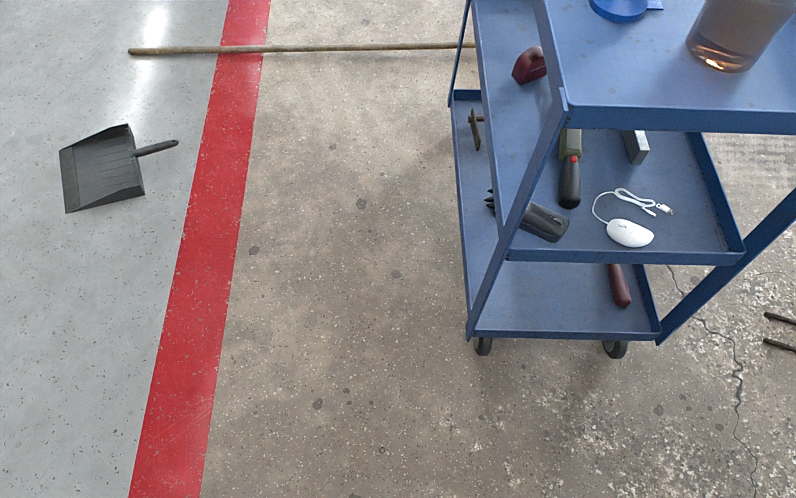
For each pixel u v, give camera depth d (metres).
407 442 1.362
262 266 1.594
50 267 1.567
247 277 1.574
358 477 1.318
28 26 2.067
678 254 1.047
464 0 2.235
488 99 1.229
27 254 1.585
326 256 1.618
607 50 0.866
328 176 1.767
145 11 2.131
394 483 1.314
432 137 1.866
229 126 1.854
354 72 2.008
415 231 1.673
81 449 1.326
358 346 1.481
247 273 1.580
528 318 1.386
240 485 1.300
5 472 1.293
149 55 2.011
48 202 1.677
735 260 1.064
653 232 1.114
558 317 1.391
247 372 1.436
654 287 1.605
